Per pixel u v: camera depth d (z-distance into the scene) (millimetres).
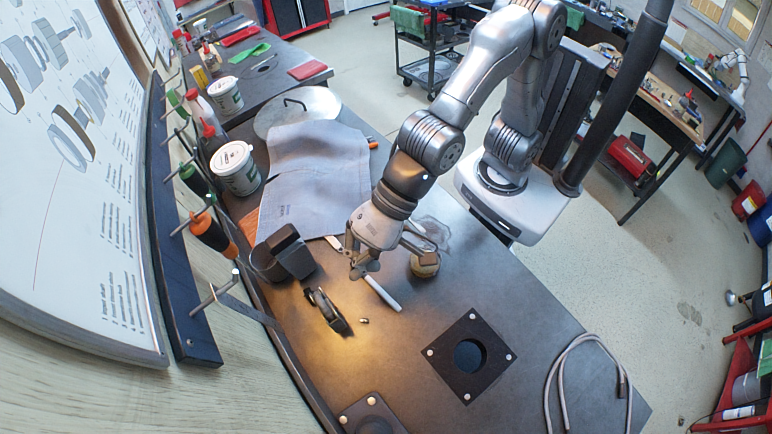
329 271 547
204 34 1559
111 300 127
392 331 475
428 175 319
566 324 445
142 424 98
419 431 377
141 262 184
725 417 475
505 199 595
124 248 171
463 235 569
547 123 556
